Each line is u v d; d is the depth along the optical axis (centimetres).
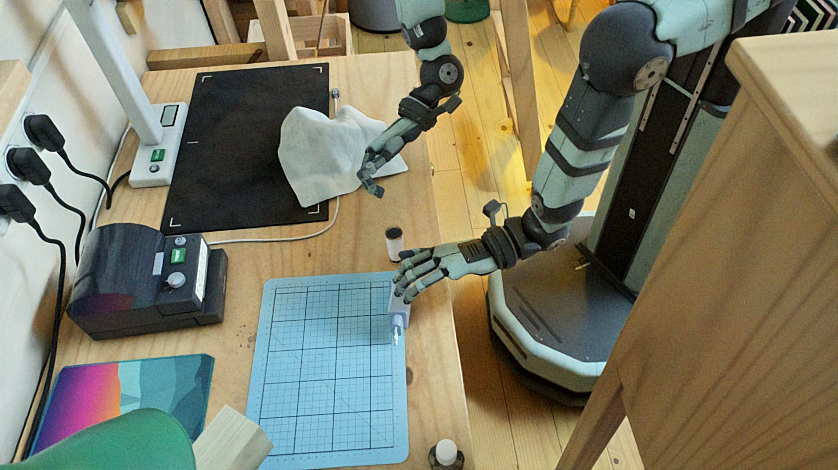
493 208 88.0
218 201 103.3
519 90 167.8
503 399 158.2
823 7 231.7
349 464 74.3
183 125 115.9
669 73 107.5
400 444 75.7
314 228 99.2
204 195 104.3
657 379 68.3
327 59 129.5
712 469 57.5
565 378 141.2
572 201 72.4
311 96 120.9
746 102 46.3
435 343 84.9
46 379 82.6
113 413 79.6
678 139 111.3
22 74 56.4
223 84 124.3
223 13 180.5
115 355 85.4
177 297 82.0
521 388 160.0
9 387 77.8
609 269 151.6
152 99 122.4
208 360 84.1
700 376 58.0
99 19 91.4
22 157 74.8
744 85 43.9
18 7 87.8
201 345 85.9
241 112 118.4
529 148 186.5
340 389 80.6
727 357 52.7
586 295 149.2
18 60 56.2
